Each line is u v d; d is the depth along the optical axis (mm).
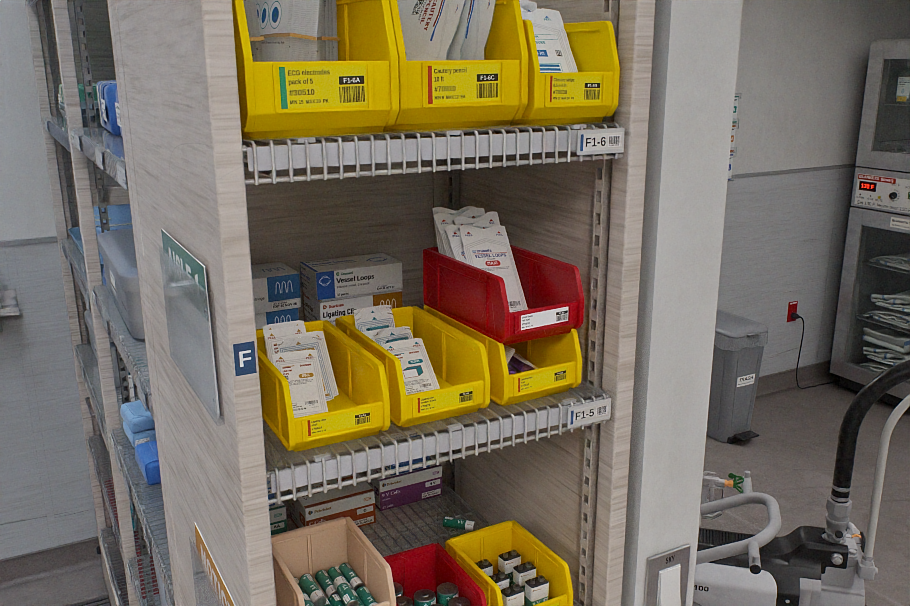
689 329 1018
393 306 1228
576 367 979
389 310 1046
